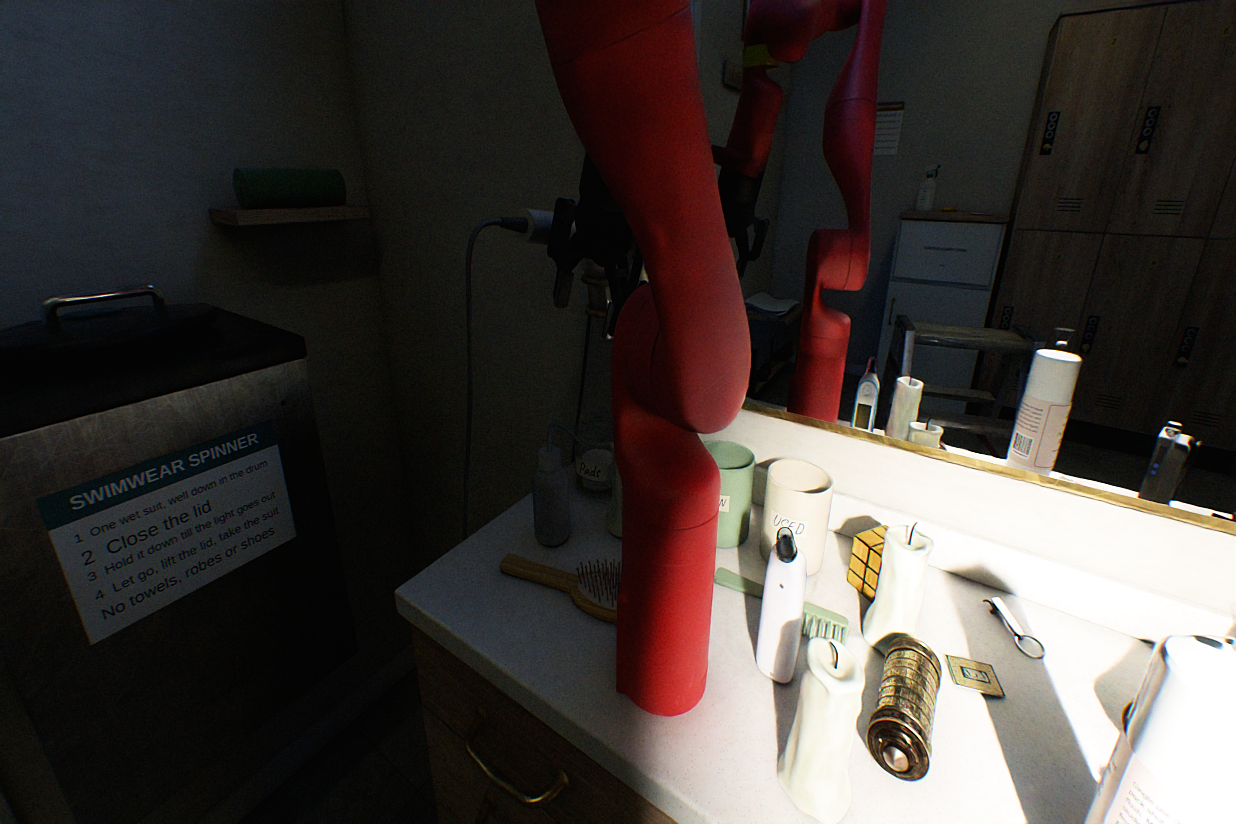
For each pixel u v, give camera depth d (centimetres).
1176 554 55.1
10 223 76.2
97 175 83.1
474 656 56.1
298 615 85.4
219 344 73.3
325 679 133.1
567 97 30.9
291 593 83.7
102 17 80.7
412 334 124.6
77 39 78.9
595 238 58.0
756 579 65.7
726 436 82.6
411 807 122.1
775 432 77.7
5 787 85.7
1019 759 45.5
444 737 68.3
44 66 76.5
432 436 130.6
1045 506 60.7
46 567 58.9
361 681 142.7
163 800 72.9
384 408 134.7
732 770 44.4
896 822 40.9
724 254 35.7
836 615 59.5
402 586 64.1
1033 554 61.8
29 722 86.9
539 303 98.5
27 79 75.4
